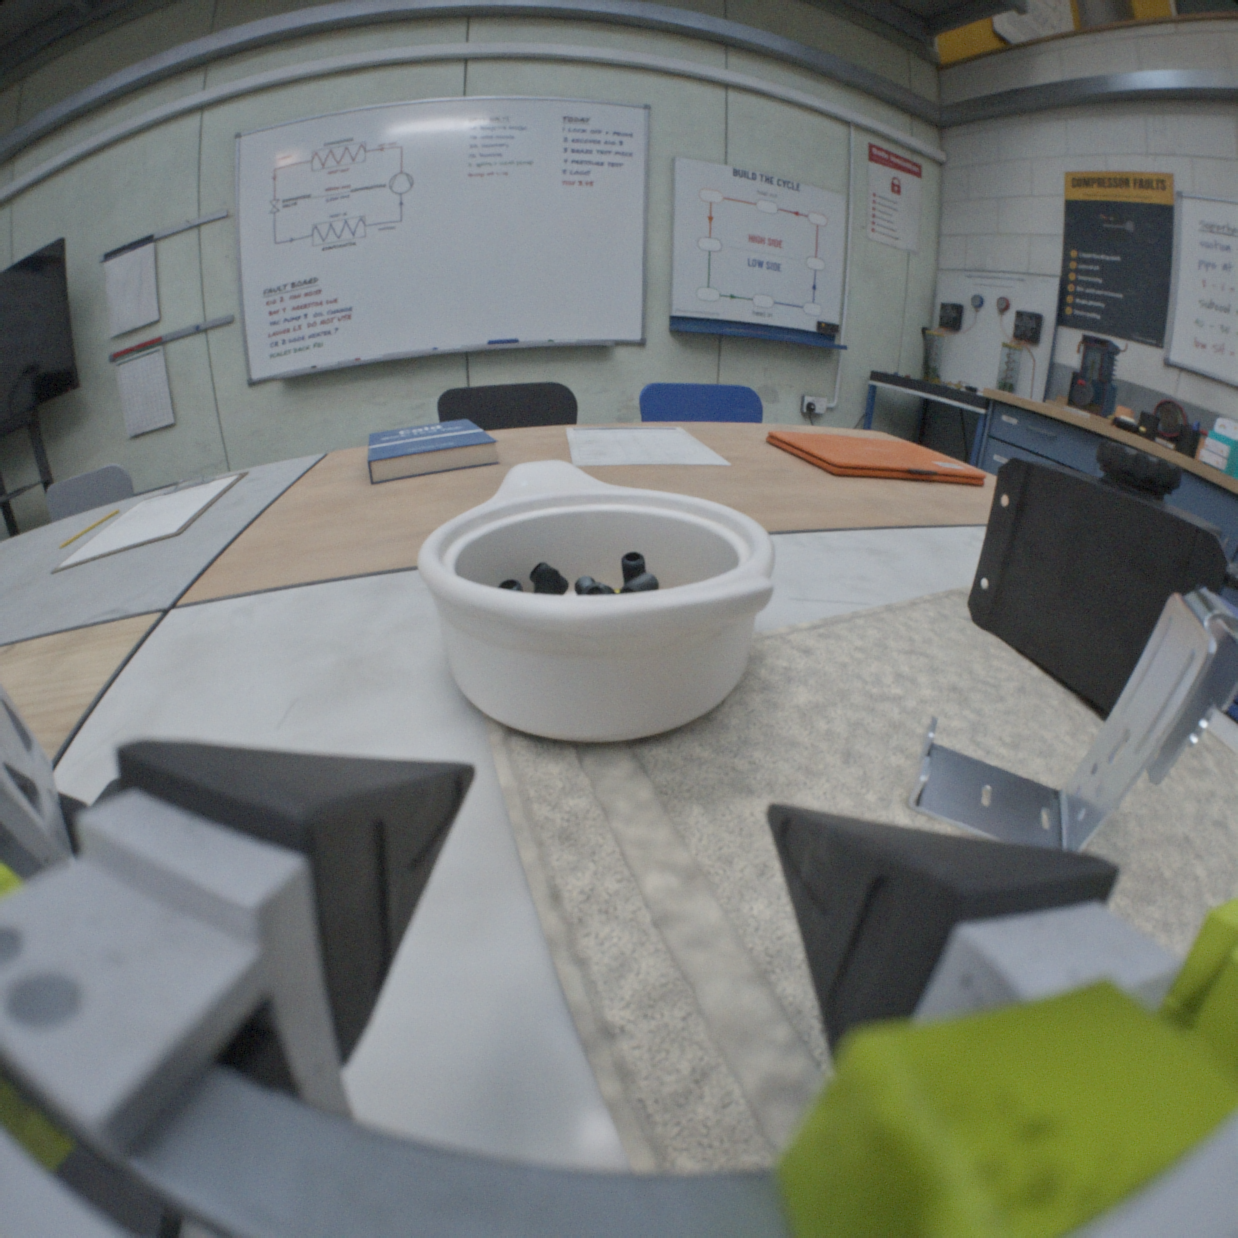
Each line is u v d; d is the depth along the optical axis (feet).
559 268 6.129
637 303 6.669
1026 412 4.966
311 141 4.075
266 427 6.122
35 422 4.114
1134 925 0.369
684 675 0.639
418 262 5.567
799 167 5.856
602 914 0.485
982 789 0.591
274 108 3.582
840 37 4.382
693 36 4.287
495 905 0.500
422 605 1.057
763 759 0.677
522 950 0.456
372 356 6.072
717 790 0.632
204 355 5.228
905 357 8.135
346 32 3.192
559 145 5.084
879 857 0.171
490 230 5.586
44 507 5.112
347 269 5.313
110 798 0.502
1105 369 4.228
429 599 1.080
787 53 4.407
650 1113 0.310
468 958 0.443
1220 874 0.373
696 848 0.557
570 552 1.017
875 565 1.278
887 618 1.011
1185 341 3.320
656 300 6.745
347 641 0.934
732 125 5.319
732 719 0.748
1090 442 4.165
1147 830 0.481
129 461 5.497
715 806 0.610
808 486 1.918
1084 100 2.725
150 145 3.078
